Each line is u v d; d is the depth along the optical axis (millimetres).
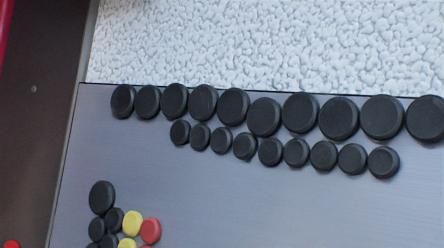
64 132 727
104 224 655
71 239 688
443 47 485
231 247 560
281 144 541
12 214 759
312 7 561
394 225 475
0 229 768
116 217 643
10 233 755
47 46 773
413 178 472
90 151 693
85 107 710
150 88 642
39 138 753
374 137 488
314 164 515
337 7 546
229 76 605
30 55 791
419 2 502
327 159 510
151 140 641
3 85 815
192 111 603
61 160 723
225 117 578
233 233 561
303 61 558
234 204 566
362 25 529
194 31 642
